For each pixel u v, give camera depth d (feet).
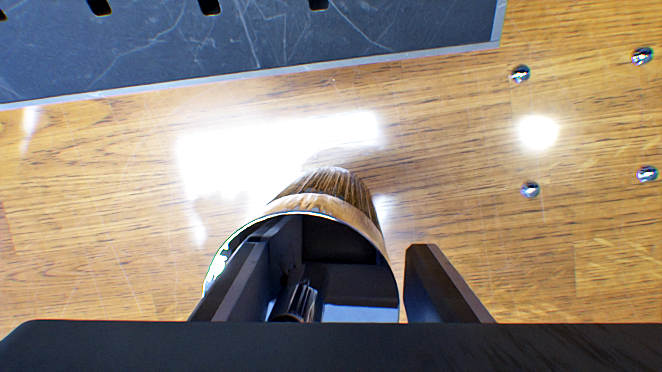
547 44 0.793
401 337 0.166
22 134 0.876
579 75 0.798
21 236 0.912
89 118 0.863
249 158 0.858
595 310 0.868
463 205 0.849
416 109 0.825
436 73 0.812
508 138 0.824
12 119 0.872
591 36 0.786
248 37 0.286
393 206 0.857
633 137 0.810
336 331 0.170
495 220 0.850
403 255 0.872
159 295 0.915
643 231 0.837
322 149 0.847
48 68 0.298
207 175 0.868
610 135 0.812
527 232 0.850
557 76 0.801
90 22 0.275
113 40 0.284
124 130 0.863
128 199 0.885
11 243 0.916
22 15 0.269
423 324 0.175
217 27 0.280
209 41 0.287
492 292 0.874
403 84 0.819
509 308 0.877
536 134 0.820
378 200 0.857
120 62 0.297
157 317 0.924
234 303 0.260
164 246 0.897
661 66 0.788
